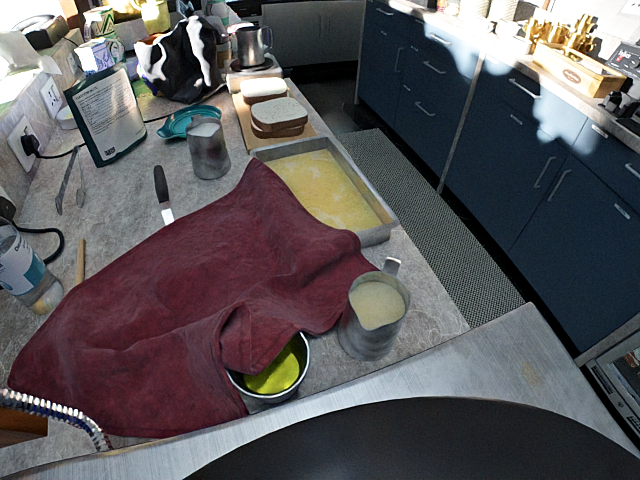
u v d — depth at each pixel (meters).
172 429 0.321
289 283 0.430
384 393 0.219
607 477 0.142
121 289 0.433
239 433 0.199
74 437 0.304
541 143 1.243
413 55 1.883
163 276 0.430
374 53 2.291
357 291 0.364
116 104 0.587
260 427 0.203
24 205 0.552
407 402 0.178
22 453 0.285
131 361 0.342
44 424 0.304
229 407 0.324
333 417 0.173
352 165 0.564
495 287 1.603
